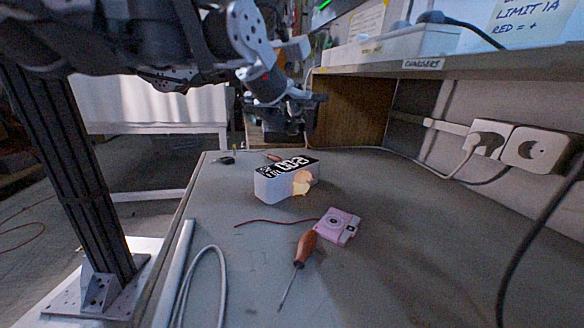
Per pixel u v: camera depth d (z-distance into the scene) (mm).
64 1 178
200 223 388
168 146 3138
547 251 362
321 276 296
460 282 297
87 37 191
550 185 423
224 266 295
